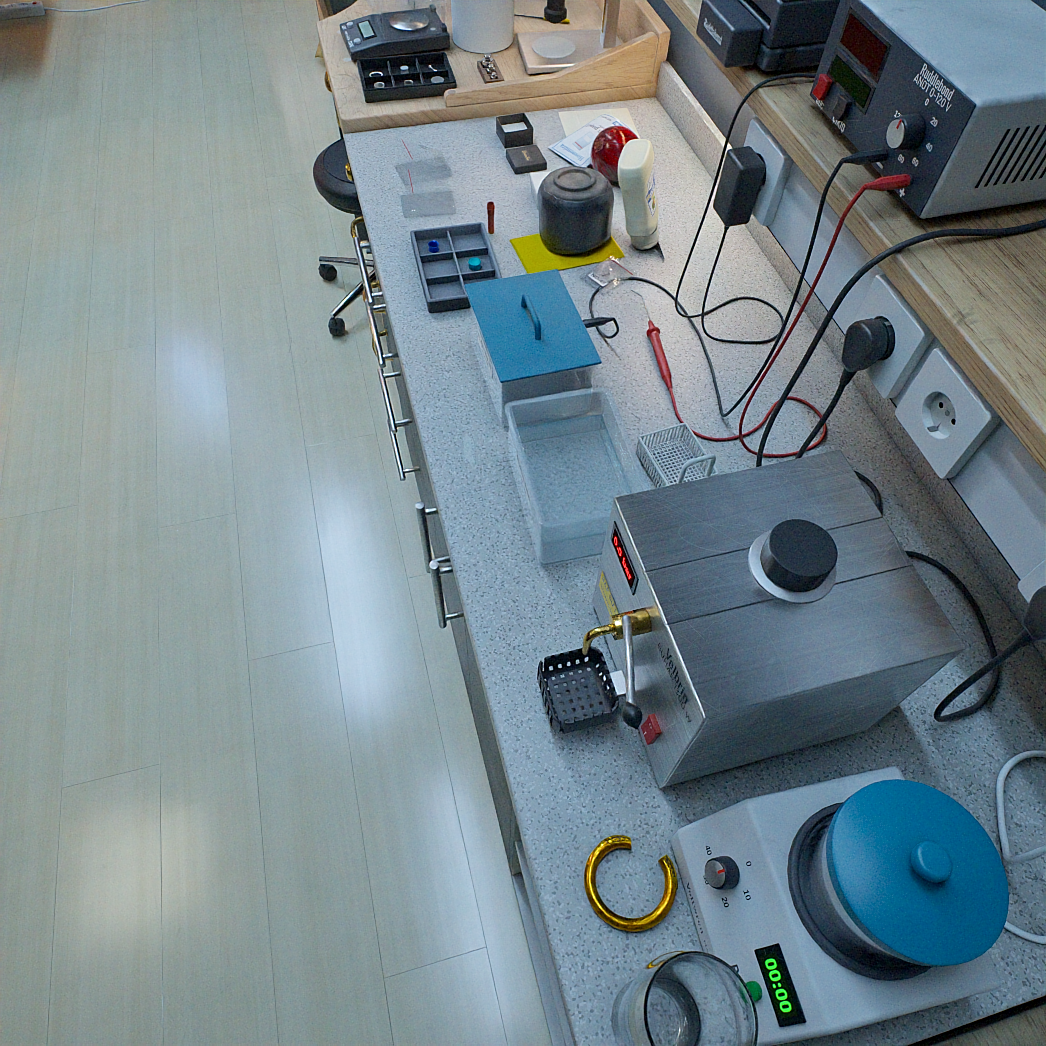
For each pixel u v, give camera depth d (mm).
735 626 583
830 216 742
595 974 625
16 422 2091
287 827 1531
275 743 1624
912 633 584
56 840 1506
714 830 621
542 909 652
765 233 1134
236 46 3270
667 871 660
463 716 1667
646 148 1031
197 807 1548
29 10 3346
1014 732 748
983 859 504
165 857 1494
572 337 906
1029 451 556
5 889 1456
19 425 2085
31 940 1410
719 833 617
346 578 1849
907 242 640
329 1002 1369
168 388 2174
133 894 1457
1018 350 584
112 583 1825
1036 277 633
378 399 2173
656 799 703
